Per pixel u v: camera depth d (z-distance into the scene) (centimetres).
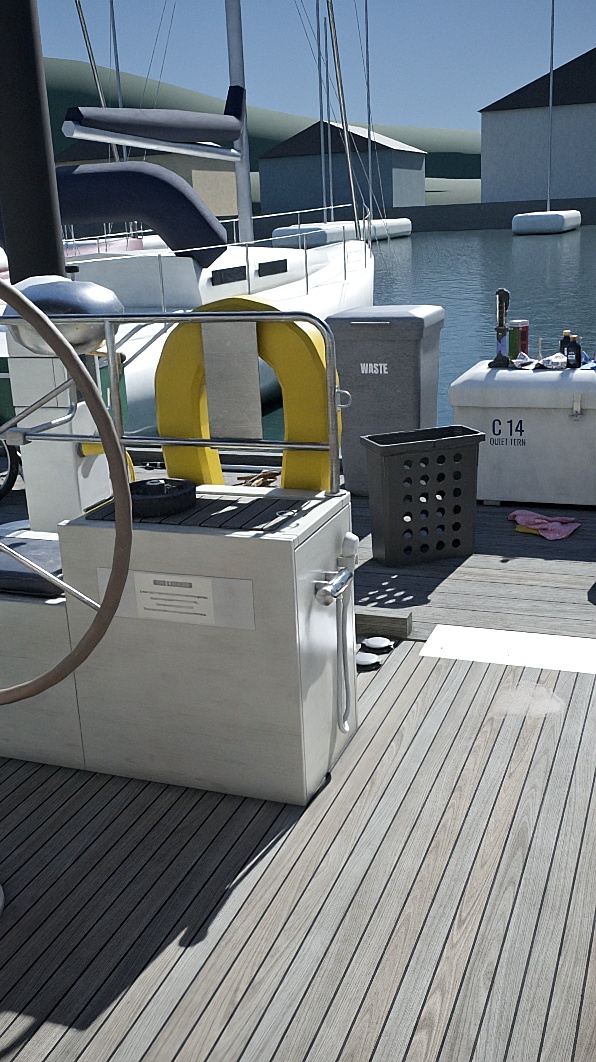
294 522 241.5
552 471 465.8
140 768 260.1
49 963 197.9
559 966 190.6
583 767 256.9
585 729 275.2
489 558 411.4
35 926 208.6
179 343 269.3
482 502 489.0
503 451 470.7
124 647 250.9
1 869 227.7
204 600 238.6
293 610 231.2
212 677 244.3
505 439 468.5
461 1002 183.2
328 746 259.4
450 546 412.7
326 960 195.1
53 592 261.0
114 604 193.8
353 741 275.0
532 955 193.7
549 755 263.2
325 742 257.0
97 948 201.4
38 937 205.3
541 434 462.0
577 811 238.5
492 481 477.2
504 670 312.3
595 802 241.7
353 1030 178.1
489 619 351.1
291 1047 175.1
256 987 189.1
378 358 479.4
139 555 241.6
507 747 268.1
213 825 240.2
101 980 192.8
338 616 247.4
